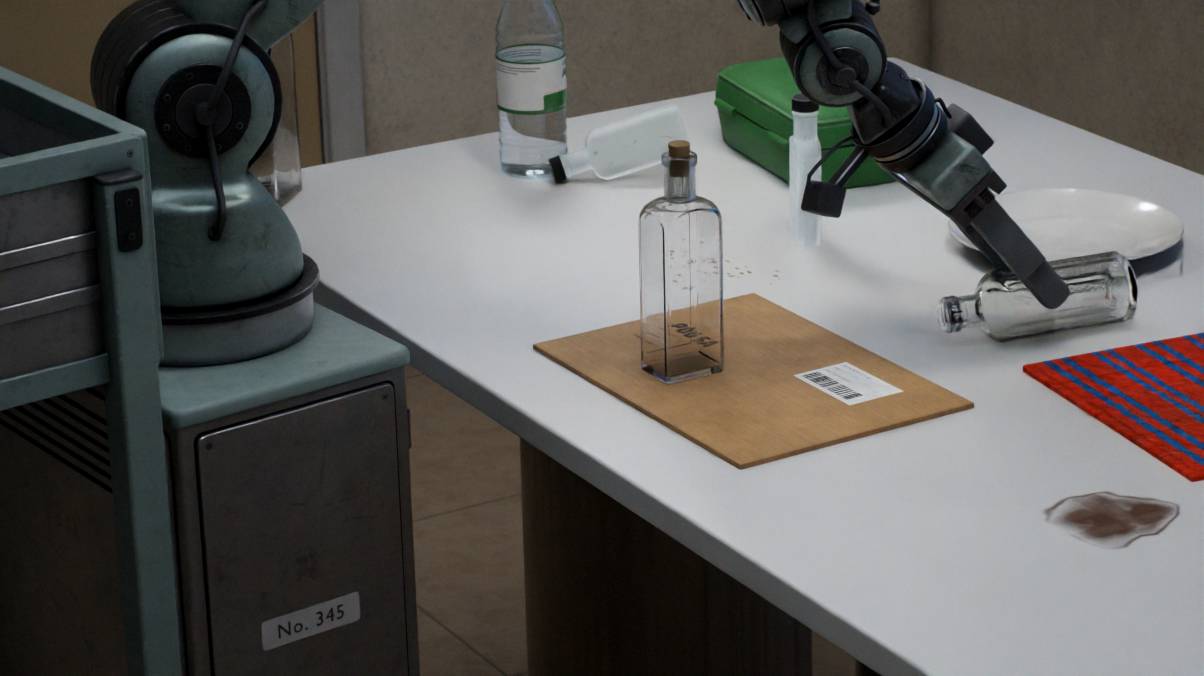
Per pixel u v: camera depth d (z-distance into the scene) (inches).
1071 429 91.96
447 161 117.53
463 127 177.85
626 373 96.42
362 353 93.29
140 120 90.40
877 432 91.94
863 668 134.67
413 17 174.15
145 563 87.53
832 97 92.51
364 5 172.37
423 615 147.48
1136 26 175.45
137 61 90.24
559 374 96.91
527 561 125.25
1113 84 178.24
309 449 92.42
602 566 121.31
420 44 174.87
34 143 89.63
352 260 107.26
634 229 109.72
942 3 191.01
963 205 93.76
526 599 126.41
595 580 121.68
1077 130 119.58
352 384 92.89
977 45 188.76
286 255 93.34
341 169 116.87
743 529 85.80
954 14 190.16
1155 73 174.83
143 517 87.08
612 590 121.49
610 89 182.15
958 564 83.41
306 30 171.10
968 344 98.60
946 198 93.44
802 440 91.16
